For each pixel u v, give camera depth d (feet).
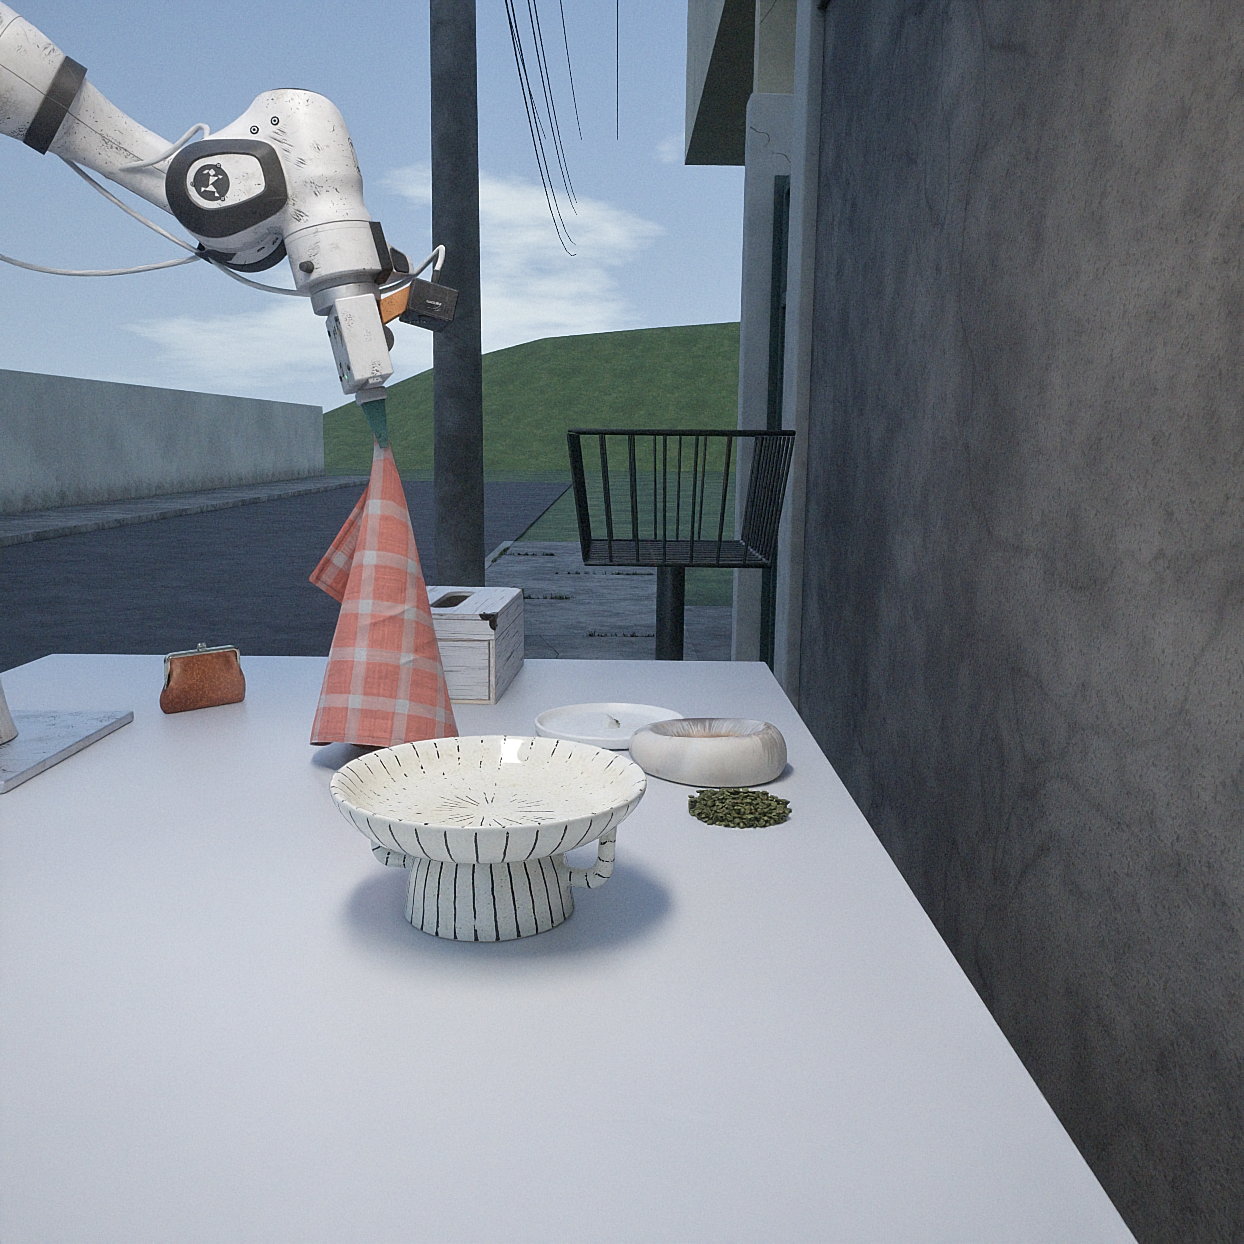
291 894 2.761
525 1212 1.643
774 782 3.711
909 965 2.427
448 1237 1.591
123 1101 1.907
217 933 2.543
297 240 3.582
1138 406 3.296
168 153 3.774
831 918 2.659
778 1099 1.929
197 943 2.493
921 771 5.544
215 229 3.529
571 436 6.844
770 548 7.019
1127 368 3.370
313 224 3.555
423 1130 1.832
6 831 3.182
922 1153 1.791
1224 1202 2.815
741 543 8.284
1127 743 3.340
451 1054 2.055
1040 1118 1.889
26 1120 1.855
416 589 3.825
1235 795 2.767
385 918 2.629
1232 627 2.786
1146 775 3.221
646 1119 1.867
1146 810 3.220
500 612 4.824
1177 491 3.063
